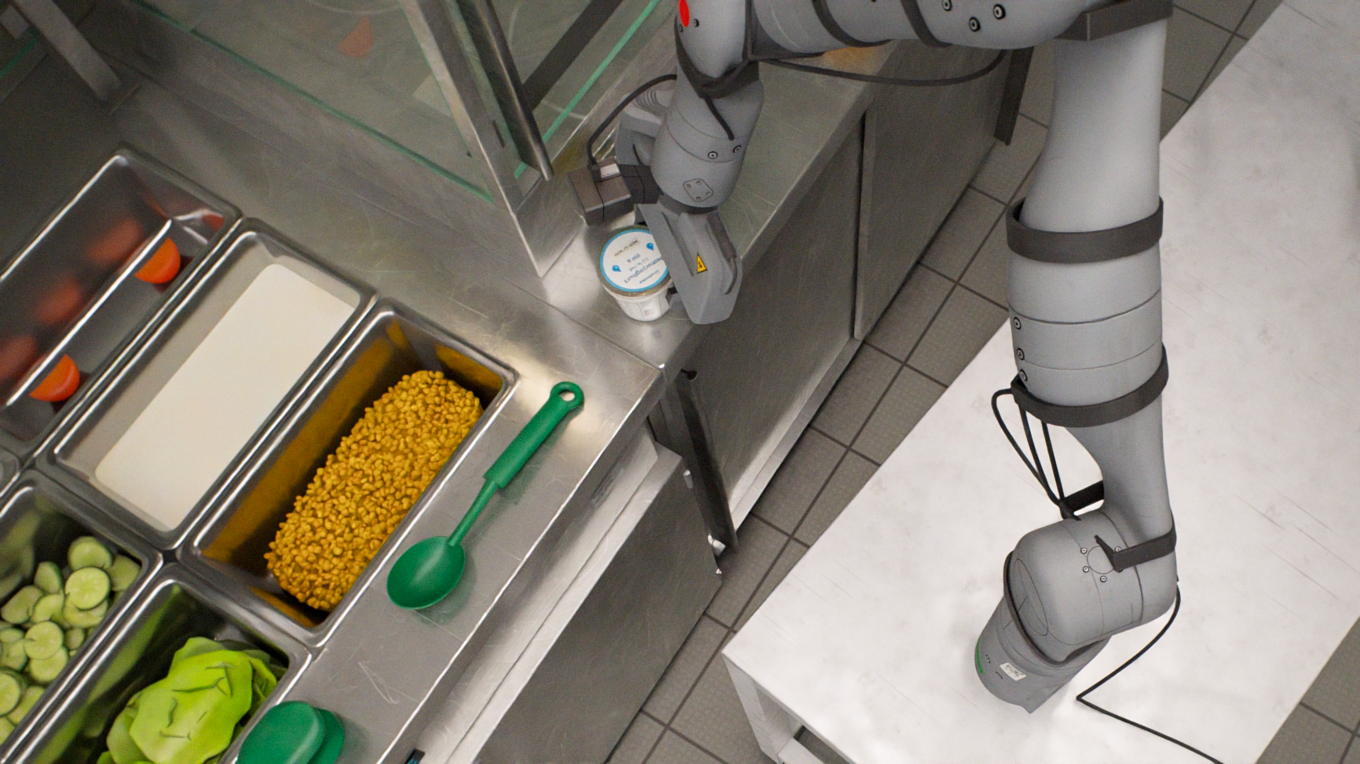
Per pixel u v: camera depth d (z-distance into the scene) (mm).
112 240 1199
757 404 1611
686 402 1251
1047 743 1068
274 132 1168
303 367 1141
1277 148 1254
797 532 1991
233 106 1178
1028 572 790
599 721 1574
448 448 1123
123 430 1117
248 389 1134
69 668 1004
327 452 1131
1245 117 1266
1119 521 788
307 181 1152
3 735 1048
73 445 1076
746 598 1957
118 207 1187
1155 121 607
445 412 1130
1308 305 1199
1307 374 1176
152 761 1037
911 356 2088
